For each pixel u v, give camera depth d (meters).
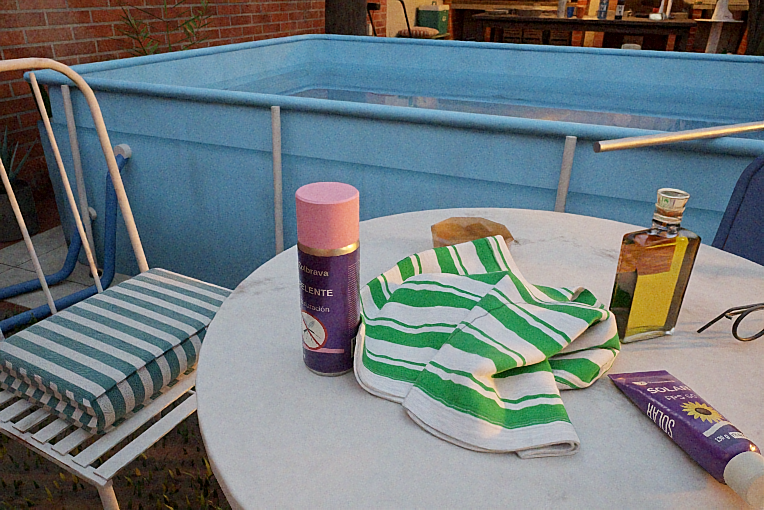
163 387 0.912
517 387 0.467
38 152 2.862
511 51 3.350
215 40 3.946
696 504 0.386
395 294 0.591
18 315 1.851
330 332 0.483
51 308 1.069
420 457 0.420
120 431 0.830
